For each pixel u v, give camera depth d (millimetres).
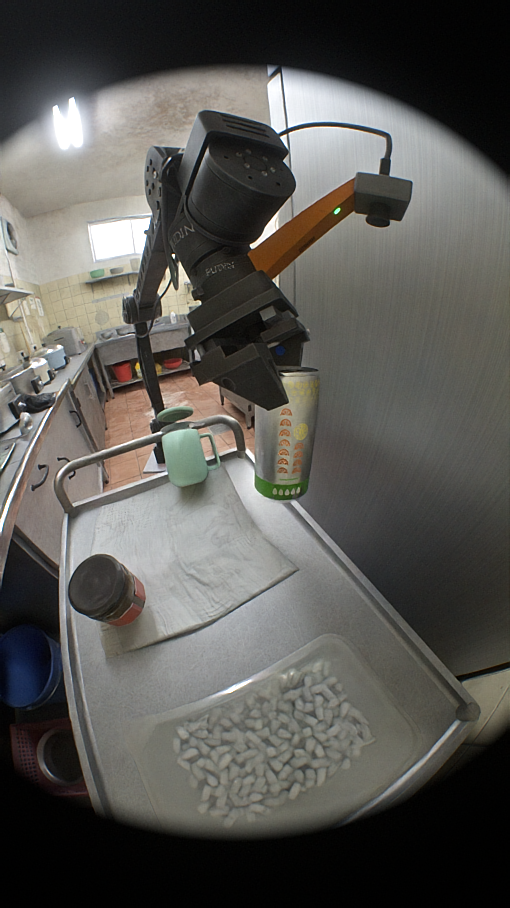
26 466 550
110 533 404
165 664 232
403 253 207
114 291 2803
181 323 3188
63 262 2251
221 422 552
